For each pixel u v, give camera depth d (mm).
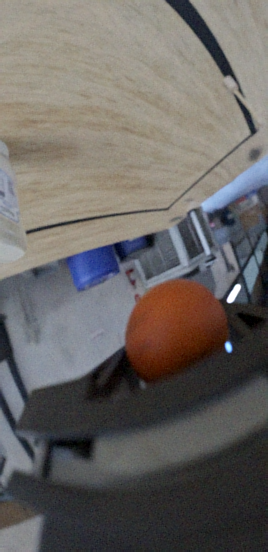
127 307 3085
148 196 504
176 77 155
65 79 112
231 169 554
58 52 81
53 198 294
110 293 2958
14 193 150
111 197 408
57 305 2355
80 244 610
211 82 169
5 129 122
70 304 2482
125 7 59
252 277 8542
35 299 2177
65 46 79
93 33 77
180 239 1706
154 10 65
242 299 6587
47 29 55
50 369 2018
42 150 183
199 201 816
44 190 259
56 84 112
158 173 397
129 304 3129
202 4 55
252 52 107
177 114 226
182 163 394
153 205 596
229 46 105
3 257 135
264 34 71
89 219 461
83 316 2553
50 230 399
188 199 707
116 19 69
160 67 136
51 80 105
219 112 241
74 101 143
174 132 270
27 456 1336
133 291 3266
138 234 896
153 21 77
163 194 540
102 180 324
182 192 595
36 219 321
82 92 137
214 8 57
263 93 191
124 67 125
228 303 70
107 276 1736
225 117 258
